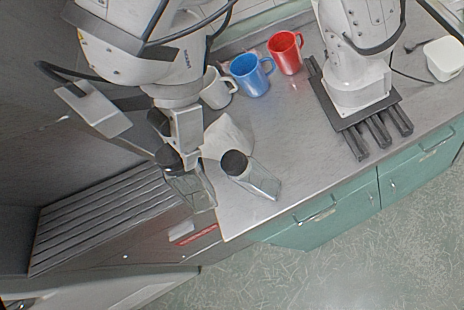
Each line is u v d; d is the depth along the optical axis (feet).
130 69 0.743
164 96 0.943
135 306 3.154
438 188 4.528
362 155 1.947
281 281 3.648
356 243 4.018
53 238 1.759
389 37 1.283
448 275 3.795
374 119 2.087
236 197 1.816
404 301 3.589
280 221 2.104
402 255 3.946
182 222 2.261
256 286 3.582
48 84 1.058
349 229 4.128
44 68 0.715
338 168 1.975
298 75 2.414
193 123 1.073
